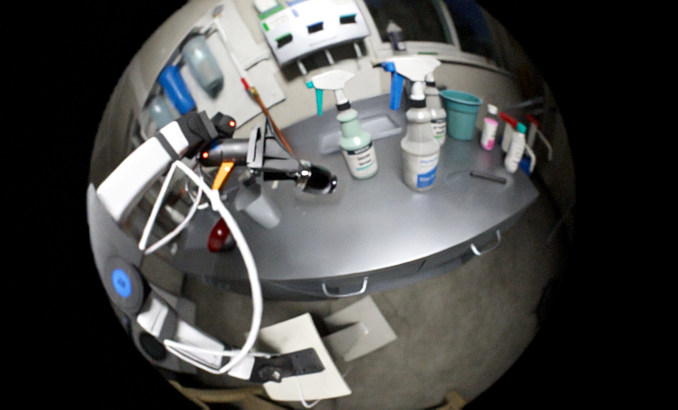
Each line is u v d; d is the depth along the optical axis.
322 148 0.642
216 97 0.484
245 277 0.362
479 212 0.242
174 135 0.122
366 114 0.642
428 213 0.302
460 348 0.391
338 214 0.395
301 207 0.460
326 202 0.436
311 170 0.277
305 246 0.367
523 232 0.561
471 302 0.586
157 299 0.056
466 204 0.270
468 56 0.330
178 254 0.623
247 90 0.502
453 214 0.273
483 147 0.325
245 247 0.124
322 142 0.681
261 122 0.652
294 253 0.364
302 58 0.441
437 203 0.306
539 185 0.546
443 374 0.295
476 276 0.681
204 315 1.168
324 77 0.252
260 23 0.218
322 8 0.204
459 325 0.527
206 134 0.180
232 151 0.228
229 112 0.563
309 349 0.219
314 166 0.284
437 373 0.330
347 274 0.290
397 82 0.180
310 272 0.318
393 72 0.173
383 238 0.310
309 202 0.461
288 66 0.463
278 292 0.610
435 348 0.500
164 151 0.111
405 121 0.581
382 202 0.369
